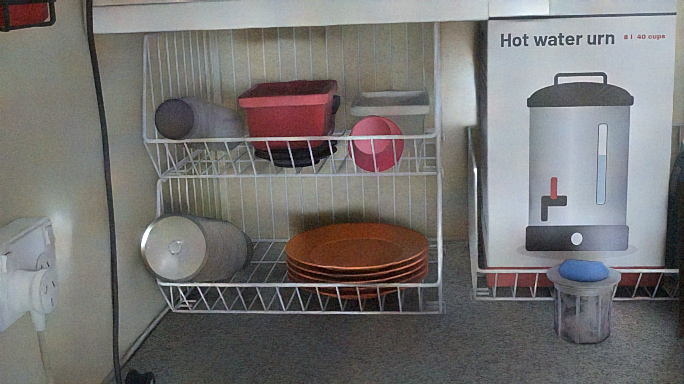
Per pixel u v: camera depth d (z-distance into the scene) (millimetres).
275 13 946
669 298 1170
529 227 1212
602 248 1207
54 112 905
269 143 1141
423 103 1264
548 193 1197
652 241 1197
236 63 1496
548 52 1152
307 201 1540
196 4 953
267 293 1296
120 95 1091
